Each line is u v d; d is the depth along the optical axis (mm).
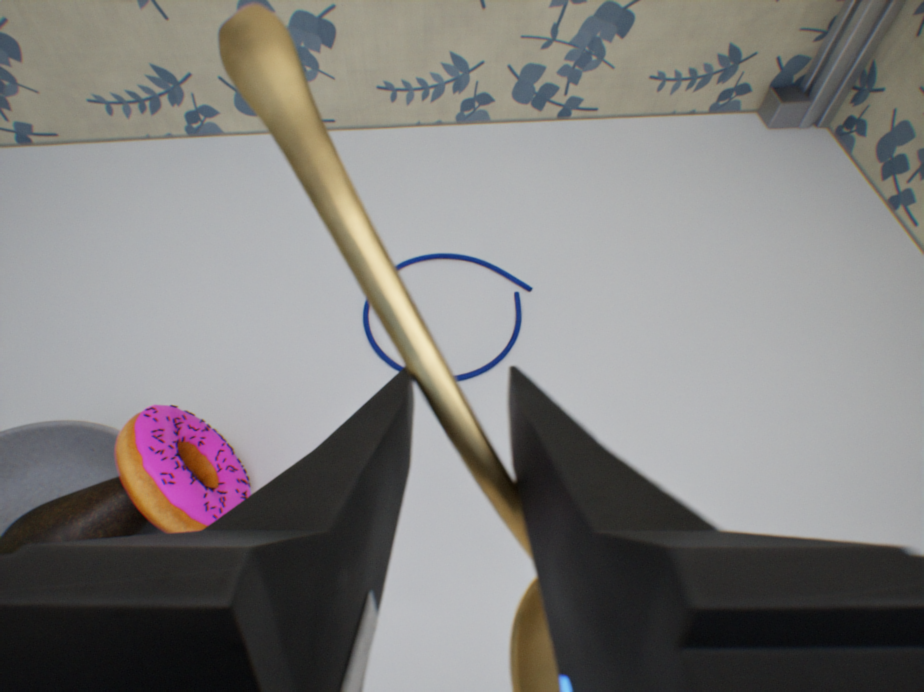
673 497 78
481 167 657
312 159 130
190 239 585
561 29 619
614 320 534
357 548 85
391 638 379
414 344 117
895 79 608
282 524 73
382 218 606
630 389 492
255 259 570
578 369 502
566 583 86
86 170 644
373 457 90
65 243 579
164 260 568
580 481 82
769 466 453
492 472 114
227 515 75
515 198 628
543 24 612
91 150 665
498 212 615
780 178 655
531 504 104
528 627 126
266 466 447
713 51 656
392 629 382
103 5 554
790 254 586
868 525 427
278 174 645
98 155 660
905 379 502
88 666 51
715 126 710
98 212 606
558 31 620
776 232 604
